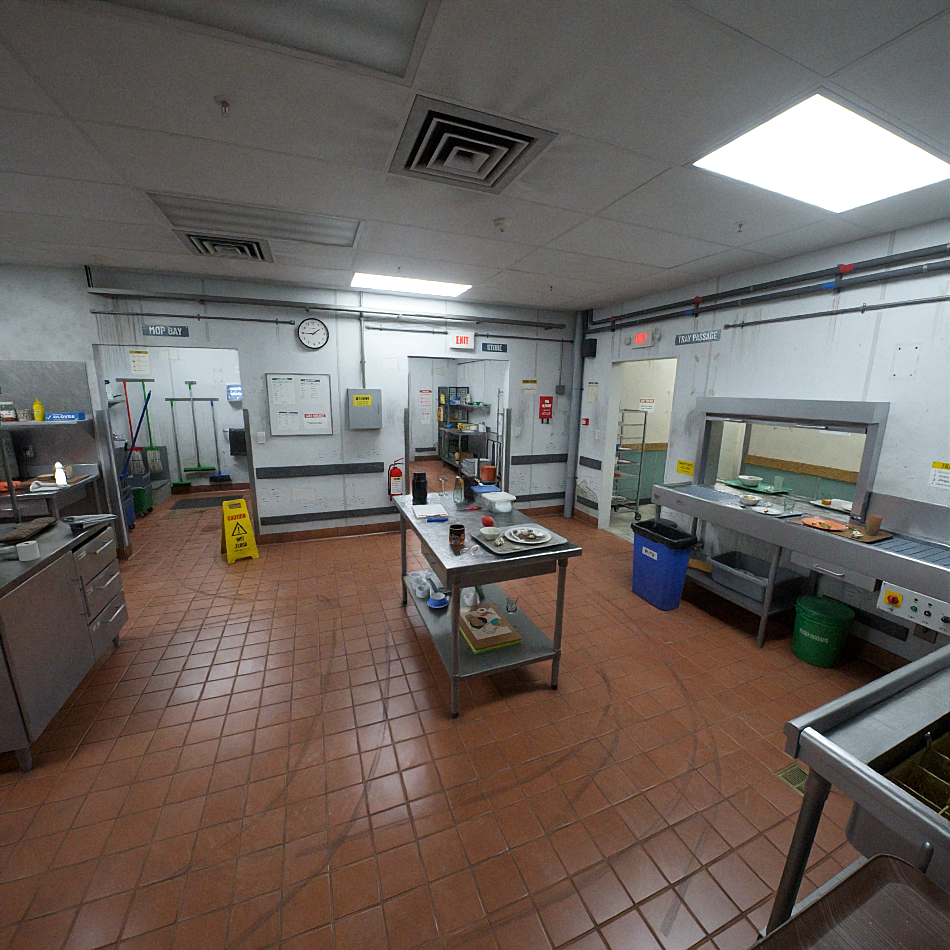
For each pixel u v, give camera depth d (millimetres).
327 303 4283
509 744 2016
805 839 994
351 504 4793
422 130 1639
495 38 1167
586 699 2324
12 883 1344
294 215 2440
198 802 1678
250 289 4006
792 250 2826
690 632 2995
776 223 2391
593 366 5187
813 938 615
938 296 2230
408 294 4475
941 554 2151
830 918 639
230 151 1756
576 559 4302
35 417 3423
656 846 1547
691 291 3783
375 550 4450
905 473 2441
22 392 3512
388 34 1160
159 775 1790
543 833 1595
